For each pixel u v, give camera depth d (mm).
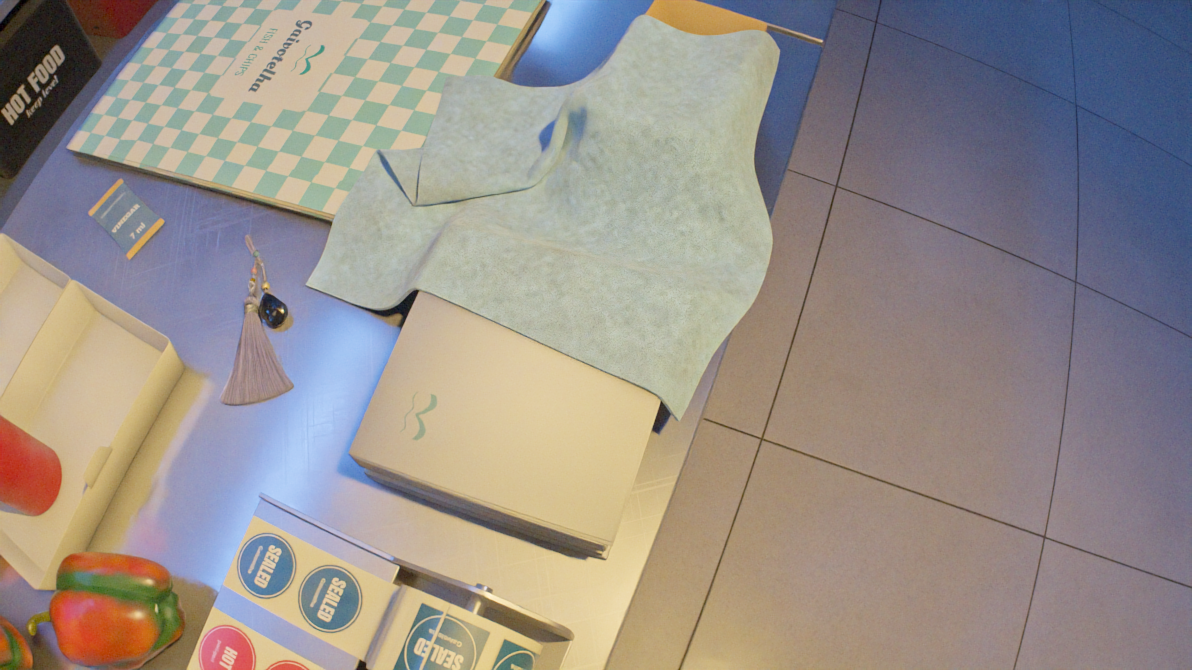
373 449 442
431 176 546
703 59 539
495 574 461
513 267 484
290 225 564
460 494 433
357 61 615
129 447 481
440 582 423
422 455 440
